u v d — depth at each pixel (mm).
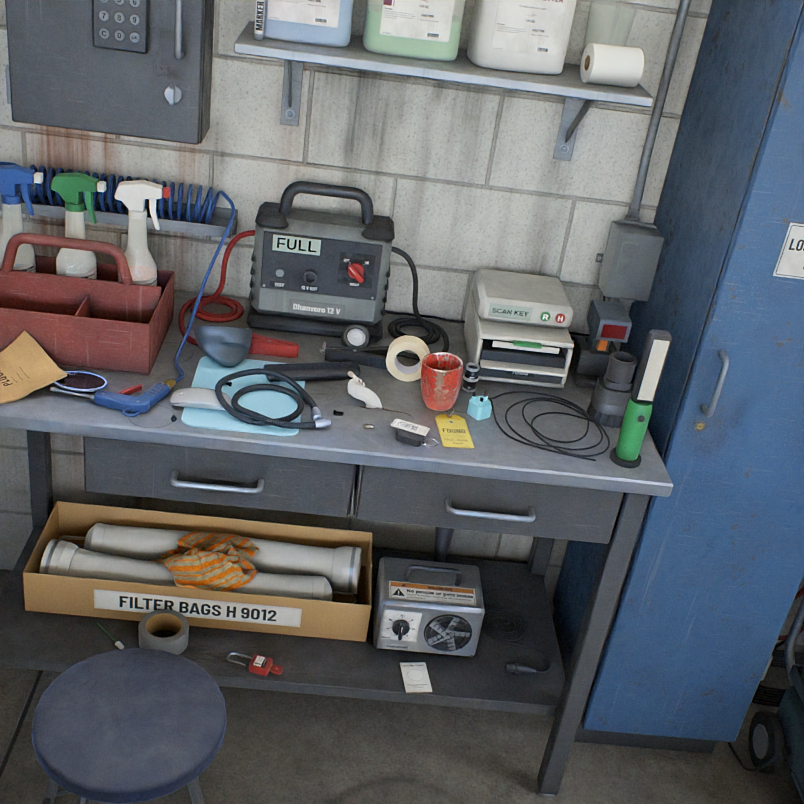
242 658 2287
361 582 2560
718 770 2501
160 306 2033
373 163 2231
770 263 1829
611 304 2149
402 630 2285
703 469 2050
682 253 2065
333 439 1874
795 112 1695
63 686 1835
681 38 2104
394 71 1902
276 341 2133
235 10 2071
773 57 1718
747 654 2300
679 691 2357
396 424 1919
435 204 2278
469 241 2322
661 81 2131
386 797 2305
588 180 2253
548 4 1907
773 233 1801
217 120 2182
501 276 2232
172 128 2049
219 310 2285
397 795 2314
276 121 2184
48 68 1989
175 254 2333
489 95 2159
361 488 1915
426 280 2369
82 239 1989
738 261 1827
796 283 1849
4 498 2669
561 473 1878
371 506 1934
